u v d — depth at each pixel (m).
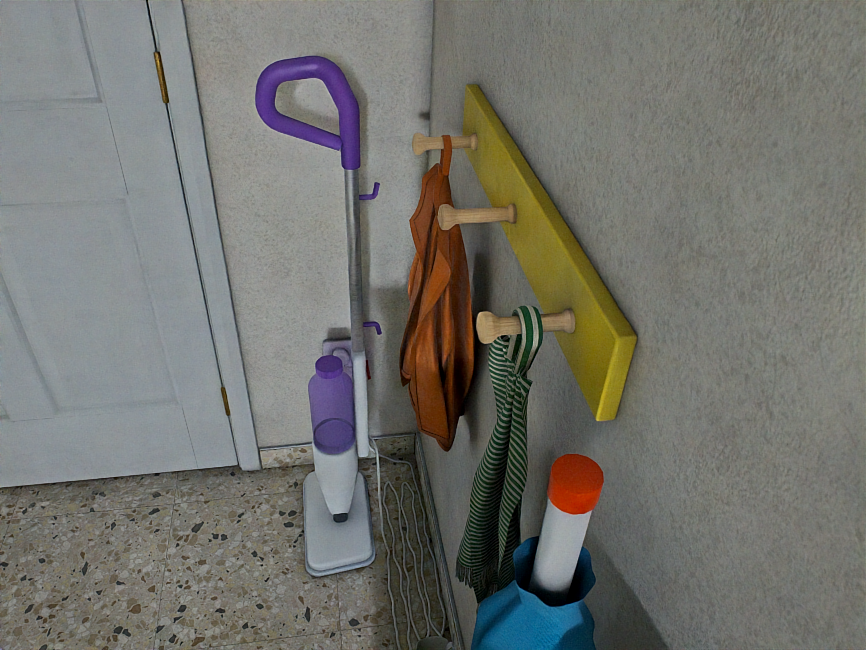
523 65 0.754
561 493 0.414
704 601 0.457
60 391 1.640
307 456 1.880
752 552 0.399
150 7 1.167
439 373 1.082
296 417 1.802
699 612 0.464
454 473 1.392
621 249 0.546
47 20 1.157
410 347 1.059
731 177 0.393
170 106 1.265
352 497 1.688
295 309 1.595
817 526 0.342
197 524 1.735
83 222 1.389
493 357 0.705
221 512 1.766
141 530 1.714
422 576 1.634
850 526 0.319
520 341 0.635
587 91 0.587
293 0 1.197
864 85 0.291
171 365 1.639
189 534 1.711
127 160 1.323
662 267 0.482
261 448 1.842
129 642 1.489
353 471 1.599
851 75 0.298
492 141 0.838
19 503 1.763
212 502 1.789
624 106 0.521
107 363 1.609
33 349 1.562
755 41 0.361
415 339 1.048
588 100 0.587
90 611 1.541
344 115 1.107
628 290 0.539
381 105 1.337
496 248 0.931
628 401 0.554
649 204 0.494
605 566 0.628
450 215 0.746
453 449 1.383
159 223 1.413
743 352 0.395
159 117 1.284
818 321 0.332
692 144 0.431
